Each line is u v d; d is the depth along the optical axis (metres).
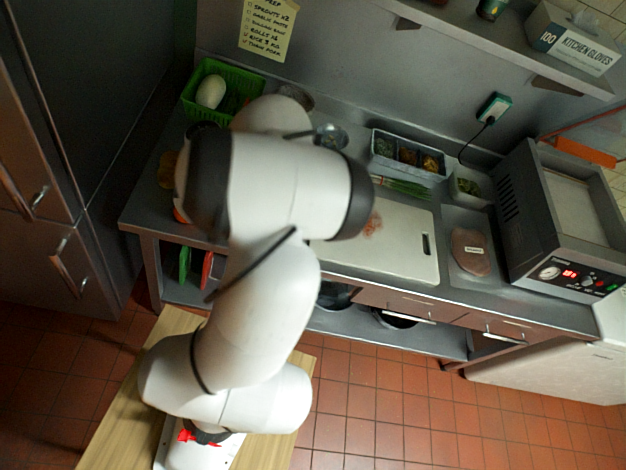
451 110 1.382
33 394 1.406
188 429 0.688
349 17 1.140
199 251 1.648
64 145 0.741
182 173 0.350
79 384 1.467
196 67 1.317
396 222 1.236
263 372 0.428
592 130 1.395
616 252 1.175
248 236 0.364
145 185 1.025
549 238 1.149
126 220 0.956
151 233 0.978
